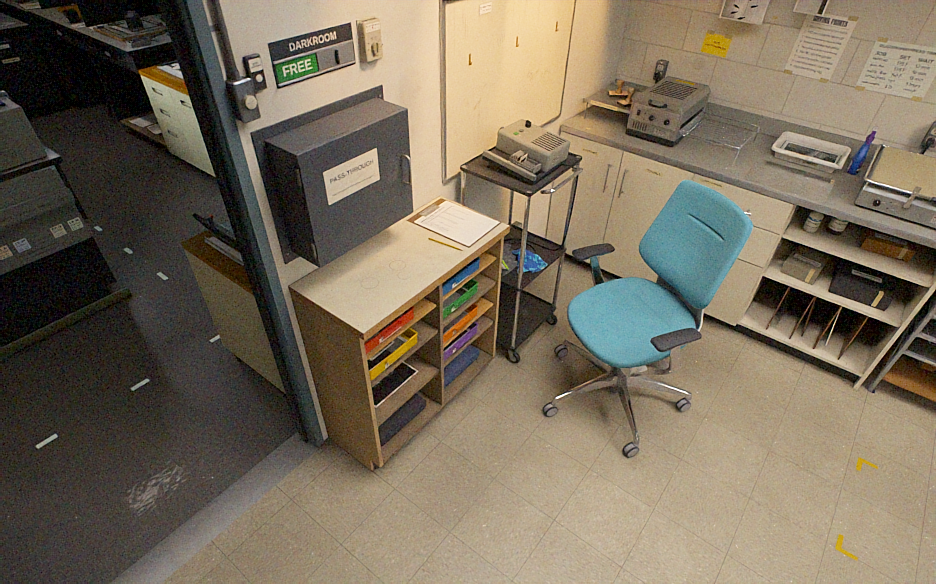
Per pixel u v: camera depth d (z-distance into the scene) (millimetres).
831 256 2885
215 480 2287
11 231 2594
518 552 2090
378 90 1805
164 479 2285
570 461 2400
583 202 3150
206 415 2537
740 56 2829
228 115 1421
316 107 1643
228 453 2387
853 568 2076
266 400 2613
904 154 2498
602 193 3038
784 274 2754
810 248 2813
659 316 2337
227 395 2630
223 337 2663
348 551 2076
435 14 1874
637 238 3050
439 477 2324
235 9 1328
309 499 2233
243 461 2359
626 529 2170
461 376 2604
